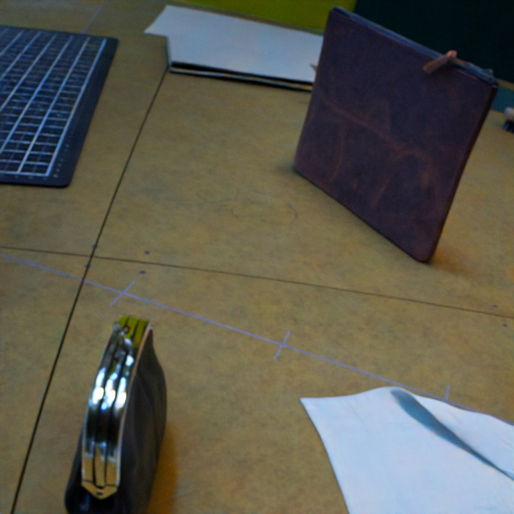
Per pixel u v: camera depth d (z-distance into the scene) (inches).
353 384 16.48
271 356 16.34
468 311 21.11
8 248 16.57
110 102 26.52
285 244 20.85
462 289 22.15
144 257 18.00
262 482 13.26
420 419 16.15
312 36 49.38
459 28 87.94
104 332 15.15
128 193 20.57
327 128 23.49
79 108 24.84
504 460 15.71
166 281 17.42
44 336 14.42
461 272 23.13
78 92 26.24
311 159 24.76
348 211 24.22
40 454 12.03
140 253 18.09
